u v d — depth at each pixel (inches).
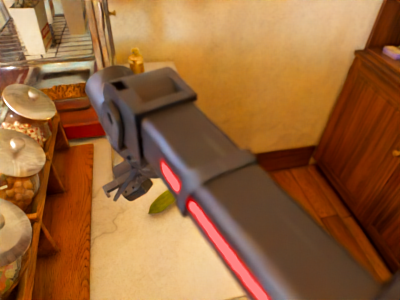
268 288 5.75
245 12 48.92
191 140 8.07
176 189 8.33
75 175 29.60
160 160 8.44
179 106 9.11
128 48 48.13
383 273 60.55
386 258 58.69
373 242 65.18
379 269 61.22
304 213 6.70
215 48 52.06
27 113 22.85
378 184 58.78
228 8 47.74
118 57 48.74
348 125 65.34
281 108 66.32
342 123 67.21
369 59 55.98
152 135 8.29
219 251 7.23
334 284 5.59
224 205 6.65
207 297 21.99
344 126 66.69
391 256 57.27
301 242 6.17
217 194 6.84
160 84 9.64
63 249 23.65
